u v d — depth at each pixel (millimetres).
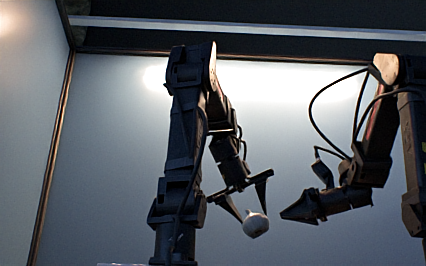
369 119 1084
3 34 1281
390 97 1025
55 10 1717
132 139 1767
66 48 1873
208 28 1833
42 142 1633
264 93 1881
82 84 1868
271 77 1917
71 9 2196
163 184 848
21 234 1472
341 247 1612
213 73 1007
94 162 1719
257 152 1762
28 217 1527
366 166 1086
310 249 1605
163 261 753
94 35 2184
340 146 1787
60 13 1756
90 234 1599
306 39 2201
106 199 1657
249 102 1860
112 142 1758
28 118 1492
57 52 1760
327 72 1939
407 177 898
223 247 1596
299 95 1883
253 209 1661
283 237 1620
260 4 2292
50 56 1681
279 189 1699
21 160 1447
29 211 1534
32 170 1547
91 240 1590
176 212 824
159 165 1724
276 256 1589
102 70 1902
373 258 1599
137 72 1904
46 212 1628
